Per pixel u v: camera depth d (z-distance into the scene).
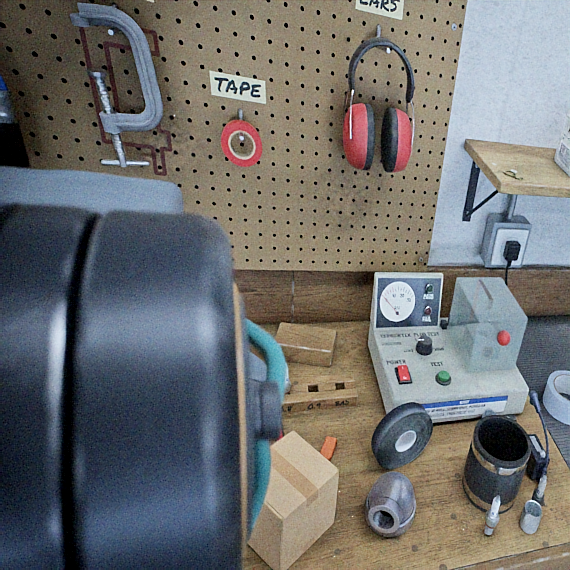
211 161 0.946
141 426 0.103
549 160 1.143
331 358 1.096
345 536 0.824
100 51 0.828
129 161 0.872
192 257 0.120
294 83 0.927
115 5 0.805
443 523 0.877
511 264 1.282
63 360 0.102
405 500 0.829
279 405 0.153
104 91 0.816
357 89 0.965
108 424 0.101
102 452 0.100
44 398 0.098
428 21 0.951
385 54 0.953
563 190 1.034
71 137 0.869
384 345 1.083
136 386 0.104
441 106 1.033
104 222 0.123
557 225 1.349
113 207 0.181
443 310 1.319
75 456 0.100
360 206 1.078
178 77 0.871
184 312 0.112
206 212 0.986
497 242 1.234
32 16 0.789
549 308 1.445
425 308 1.140
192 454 0.106
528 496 0.959
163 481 0.104
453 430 1.043
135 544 0.104
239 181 0.977
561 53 1.124
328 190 1.039
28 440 0.097
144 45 0.803
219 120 0.918
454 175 1.176
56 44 0.810
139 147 0.902
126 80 0.853
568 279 1.415
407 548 0.830
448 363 1.084
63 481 0.100
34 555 0.098
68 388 0.103
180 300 0.113
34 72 0.819
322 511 0.787
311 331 1.121
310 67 0.923
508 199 1.257
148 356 0.106
